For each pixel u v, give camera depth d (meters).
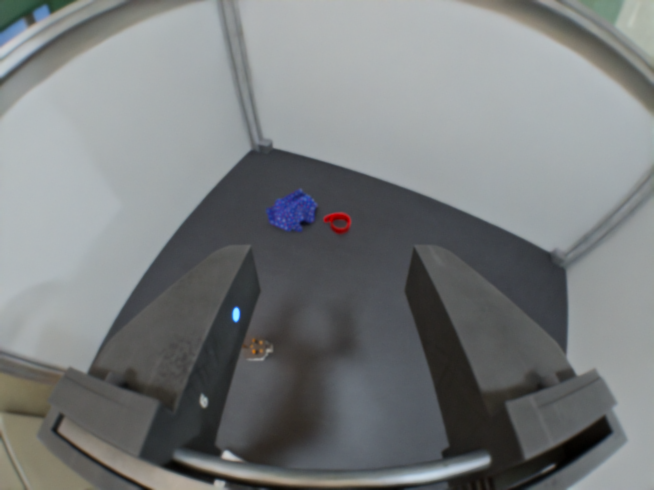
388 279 0.557
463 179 0.585
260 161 0.775
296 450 0.368
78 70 0.207
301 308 0.522
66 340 0.338
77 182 0.306
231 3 0.379
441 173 0.607
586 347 0.363
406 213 0.658
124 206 0.440
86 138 0.290
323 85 0.543
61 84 0.191
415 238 0.615
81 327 0.381
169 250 0.597
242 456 0.354
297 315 0.514
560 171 0.403
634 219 0.292
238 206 0.673
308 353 0.472
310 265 0.576
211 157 0.654
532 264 0.570
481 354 0.051
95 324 0.424
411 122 0.530
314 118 0.644
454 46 0.337
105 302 0.448
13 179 0.171
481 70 0.349
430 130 0.523
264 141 0.778
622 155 0.262
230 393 0.423
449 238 0.616
